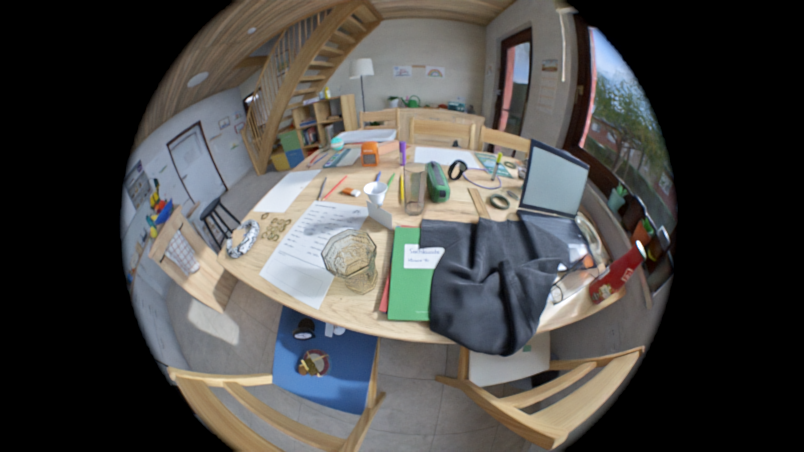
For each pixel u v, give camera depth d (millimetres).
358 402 284
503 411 106
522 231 365
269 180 2346
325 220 422
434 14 845
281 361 342
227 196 2204
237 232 398
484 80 1647
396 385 596
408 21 1073
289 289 278
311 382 312
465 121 1977
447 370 643
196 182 1433
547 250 300
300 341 416
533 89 703
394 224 406
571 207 360
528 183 372
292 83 1336
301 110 1848
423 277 292
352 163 653
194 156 1199
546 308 220
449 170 514
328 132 2022
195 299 663
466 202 464
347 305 265
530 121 897
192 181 1312
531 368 289
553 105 556
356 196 492
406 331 233
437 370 650
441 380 509
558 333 481
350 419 409
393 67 1753
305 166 714
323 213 443
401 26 1163
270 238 373
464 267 296
